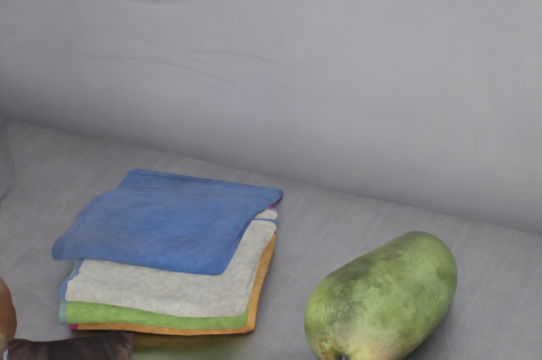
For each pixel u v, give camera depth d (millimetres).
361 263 930
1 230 1077
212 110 1126
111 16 1117
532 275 999
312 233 1052
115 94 1160
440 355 940
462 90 1018
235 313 948
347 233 1049
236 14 1066
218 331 967
